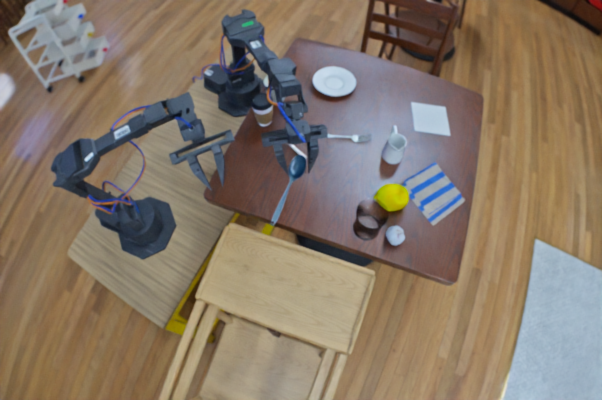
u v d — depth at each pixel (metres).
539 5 2.759
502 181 1.911
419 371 1.551
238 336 1.066
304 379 1.023
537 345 1.575
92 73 2.233
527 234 1.795
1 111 2.162
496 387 1.509
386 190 0.955
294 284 0.910
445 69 2.224
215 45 2.281
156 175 1.181
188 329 0.862
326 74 1.171
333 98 1.150
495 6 2.627
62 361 1.518
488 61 2.291
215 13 2.435
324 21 2.380
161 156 1.208
